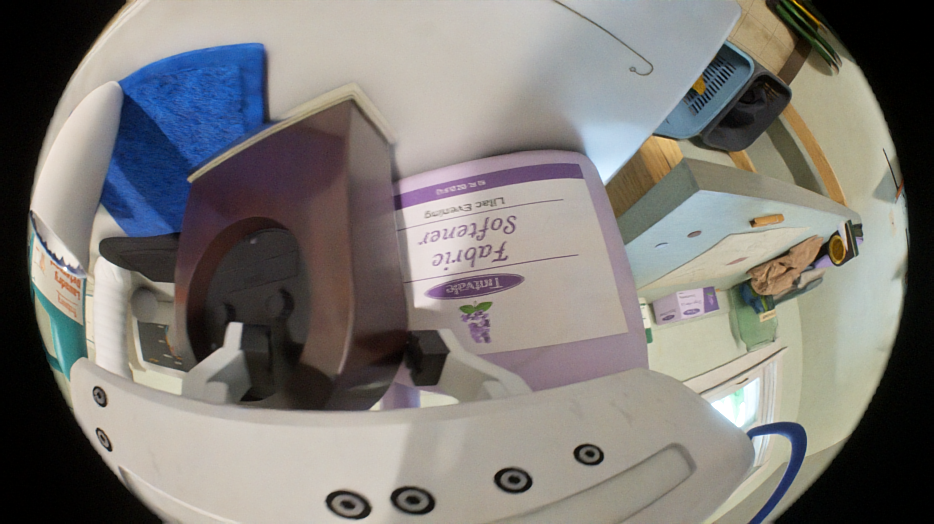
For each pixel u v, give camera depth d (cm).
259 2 7.4
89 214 6.1
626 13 9.8
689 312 73.2
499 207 17.2
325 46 10.7
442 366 11.4
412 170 20.2
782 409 76.3
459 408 7.7
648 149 35.0
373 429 6.3
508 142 18.4
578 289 14.8
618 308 14.5
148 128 10.8
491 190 17.7
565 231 16.0
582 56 12.5
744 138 114.6
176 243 22.4
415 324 16.1
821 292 84.8
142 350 41.3
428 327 15.8
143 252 21.8
